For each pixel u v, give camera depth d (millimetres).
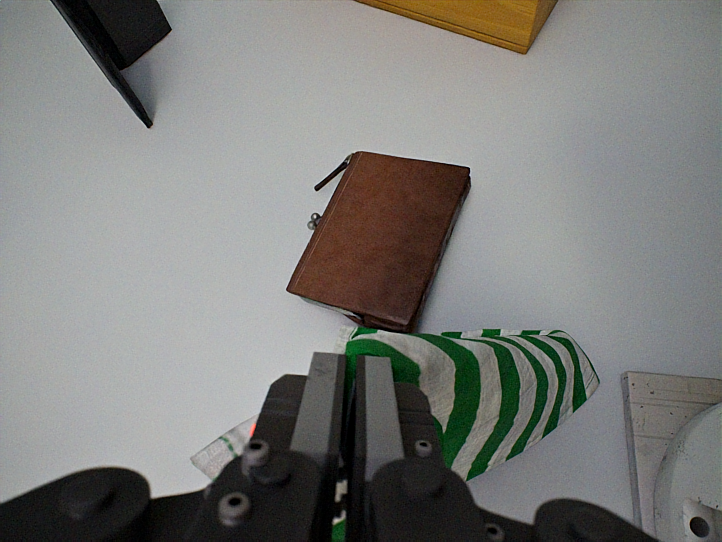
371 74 433
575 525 54
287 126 416
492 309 334
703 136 377
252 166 402
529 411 222
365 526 60
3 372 345
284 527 52
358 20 463
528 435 264
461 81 421
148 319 353
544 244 351
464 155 389
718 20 425
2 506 51
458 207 346
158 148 418
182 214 388
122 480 56
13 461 319
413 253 324
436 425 121
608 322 323
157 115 434
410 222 335
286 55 452
